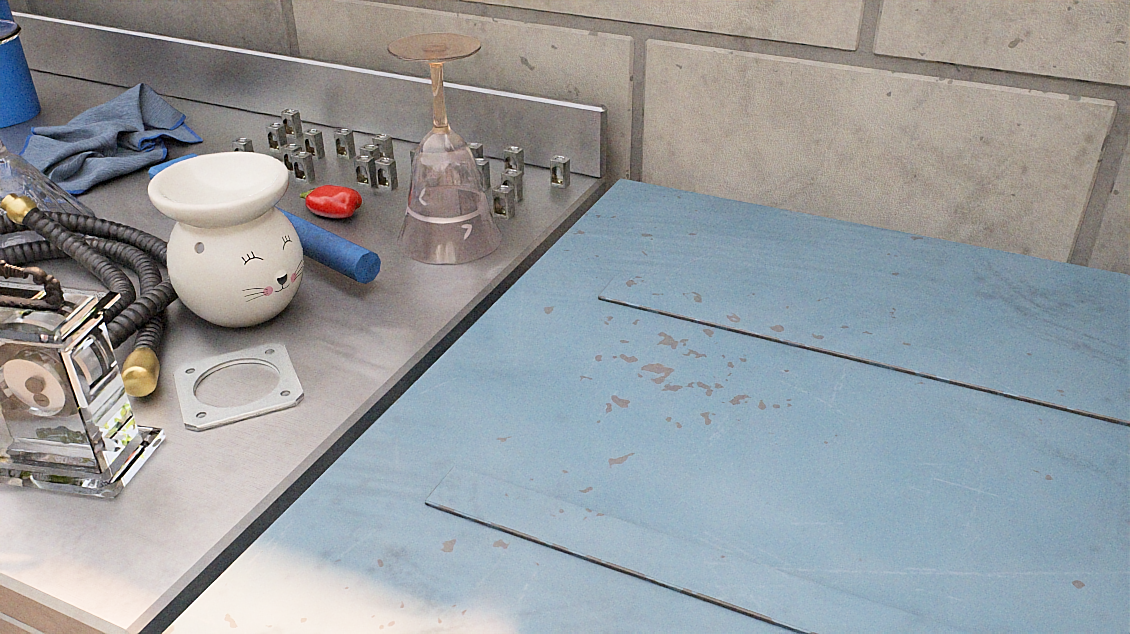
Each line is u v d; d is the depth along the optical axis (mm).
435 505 497
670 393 579
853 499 503
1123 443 540
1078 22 735
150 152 952
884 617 435
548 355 612
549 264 709
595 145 915
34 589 509
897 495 505
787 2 819
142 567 520
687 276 694
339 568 464
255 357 676
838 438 544
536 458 530
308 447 603
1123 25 723
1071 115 769
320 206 852
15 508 558
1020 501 501
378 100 997
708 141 911
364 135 1024
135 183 925
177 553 529
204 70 1078
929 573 461
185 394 641
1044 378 586
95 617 493
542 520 486
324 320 724
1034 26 749
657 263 710
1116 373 595
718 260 713
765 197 915
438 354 711
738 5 838
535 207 881
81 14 1179
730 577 455
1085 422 555
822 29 818
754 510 496
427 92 966
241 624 436
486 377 593
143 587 509
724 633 432
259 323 713
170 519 550
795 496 505
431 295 753
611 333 633
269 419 626
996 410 565
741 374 595
